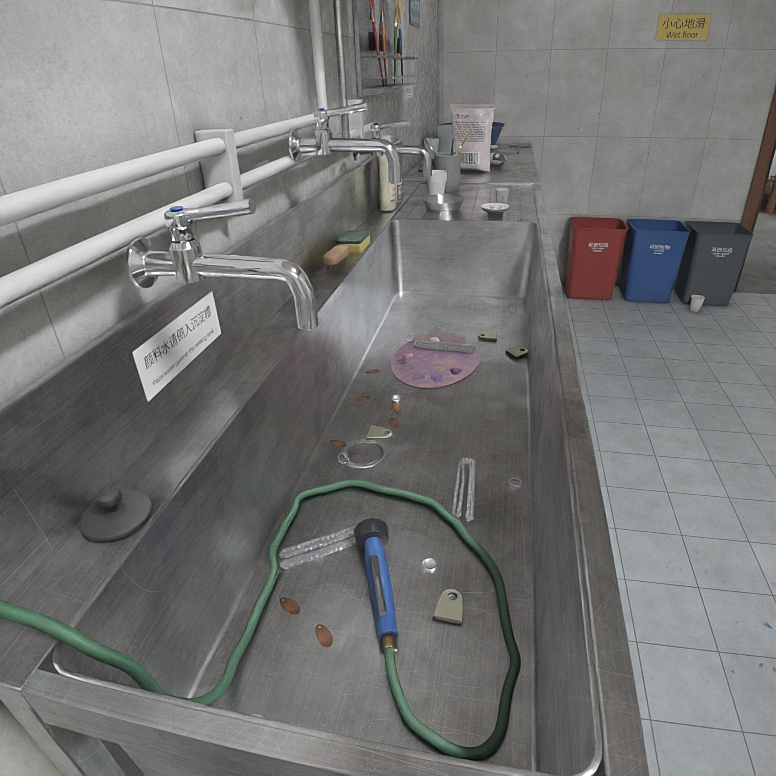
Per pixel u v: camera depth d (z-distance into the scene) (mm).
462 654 663
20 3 447
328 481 957
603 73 2839
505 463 980
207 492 660
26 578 492
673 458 1930
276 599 744
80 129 535
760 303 3117
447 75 3005
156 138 657
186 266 555
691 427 2087
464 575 768
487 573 769
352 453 1024
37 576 497
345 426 1102
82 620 459
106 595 489
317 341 1028
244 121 875
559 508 627
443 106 3094
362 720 597
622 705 376
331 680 640
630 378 2427
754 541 1575
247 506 767
